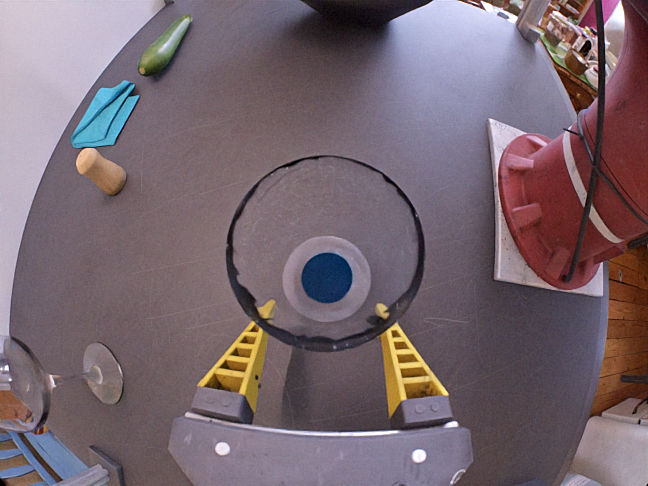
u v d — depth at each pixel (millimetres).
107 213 266
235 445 76
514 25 391
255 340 137
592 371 196
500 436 189
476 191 264
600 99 94
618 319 823
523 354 214
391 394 119
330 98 300
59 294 237
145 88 327
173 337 228
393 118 290
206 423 83
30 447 280
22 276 243
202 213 262
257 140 284
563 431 177
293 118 292
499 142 270
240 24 363
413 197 263
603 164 126
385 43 335
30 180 267
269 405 211
